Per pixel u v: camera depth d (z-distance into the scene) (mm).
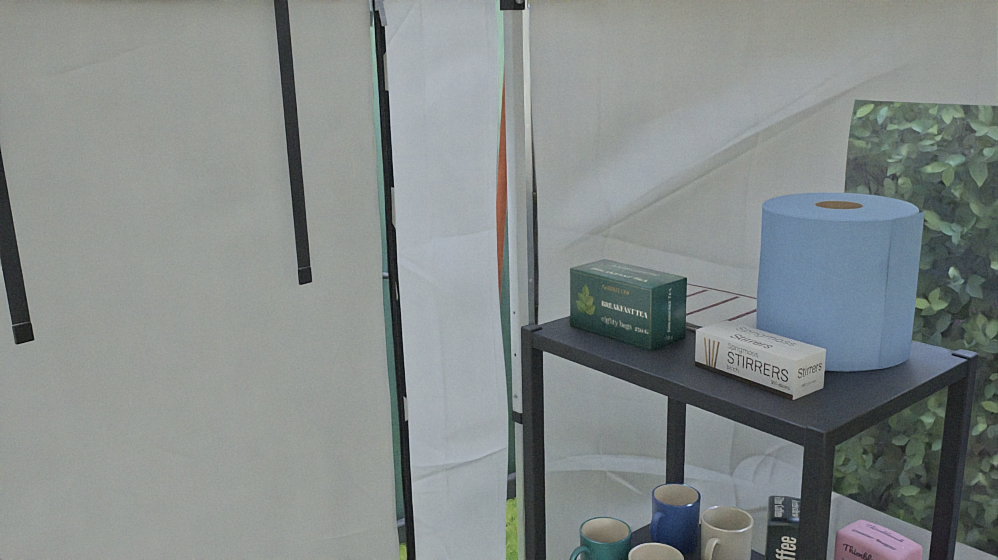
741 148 1546
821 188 1416
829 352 1138
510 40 1862
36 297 1419
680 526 1508
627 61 1681
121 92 1441
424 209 1848
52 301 1434
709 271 1623
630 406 1854
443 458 2016
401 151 1789
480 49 1861
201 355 1610
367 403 1858
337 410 1819
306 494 1808
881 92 1320
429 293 1912
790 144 1455
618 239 1805
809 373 1069
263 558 1771
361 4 1679
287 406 1739
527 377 1352
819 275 1118
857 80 1355
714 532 1430
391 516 1956
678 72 1587
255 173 1607
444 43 1810
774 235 1159
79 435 1501
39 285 1418
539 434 1378
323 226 1717
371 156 1754
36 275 1412
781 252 1151
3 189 1342
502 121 2045
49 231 1411
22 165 1371
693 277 1655
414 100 1787
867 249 1098
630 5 1655
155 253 1524
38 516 1485
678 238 1665
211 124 1541
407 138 1793
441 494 2033
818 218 1105
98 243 1464
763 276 1198
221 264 1601
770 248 1172
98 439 1520
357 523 1899
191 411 1619
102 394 1511
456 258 1936
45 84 1371
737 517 1488
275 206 1645
